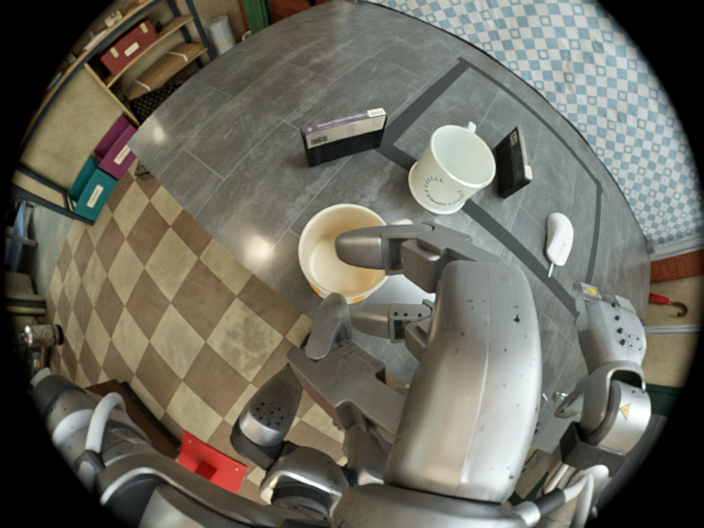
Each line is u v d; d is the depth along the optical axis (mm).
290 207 294
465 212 312
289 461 258
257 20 870
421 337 129
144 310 935
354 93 338
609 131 307
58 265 869
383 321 148
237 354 954
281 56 350
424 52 382
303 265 186
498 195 321
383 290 284
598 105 288
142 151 294
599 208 355
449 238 103
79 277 895
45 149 417
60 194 713
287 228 289
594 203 355
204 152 300
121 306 918
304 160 307
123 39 410
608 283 322
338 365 83
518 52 345
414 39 393
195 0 675
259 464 269
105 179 916
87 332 840
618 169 357
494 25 323
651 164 235
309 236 206
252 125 313
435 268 98
